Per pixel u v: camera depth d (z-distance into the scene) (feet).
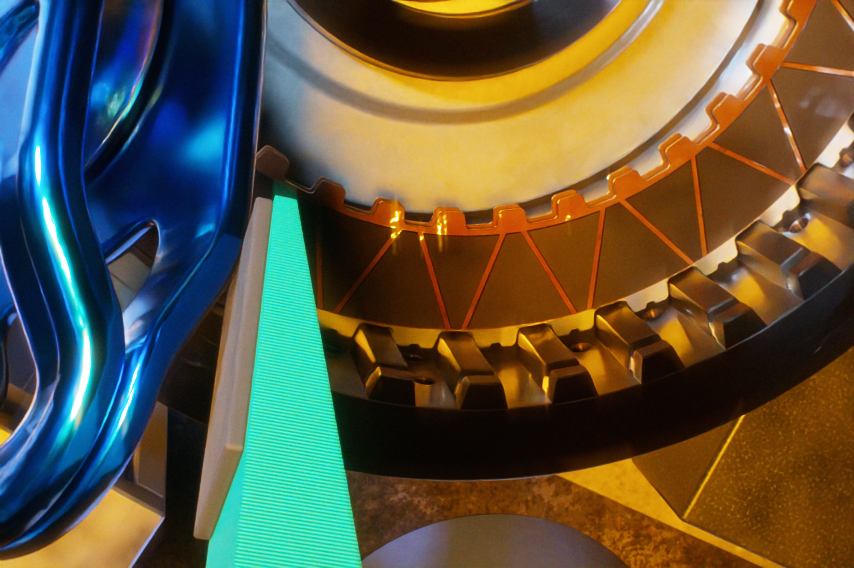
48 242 0.440
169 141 0.531
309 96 0.966
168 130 0.533
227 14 0.530
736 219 0.932
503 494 4.799
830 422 1.351
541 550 4.553
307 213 0.876
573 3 0.937
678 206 0.921
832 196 0.896
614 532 4.922
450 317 0.913
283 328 0.448
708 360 0.854
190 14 0.546
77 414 0.445
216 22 0.533
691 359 0.861
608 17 0.975
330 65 0.948
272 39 0.939
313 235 0.881
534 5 0.933
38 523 0.465
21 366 3.868
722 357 0.856
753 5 1.007
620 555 4.952
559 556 4.540
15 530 0.459
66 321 0.445
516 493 4.808
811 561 1.391
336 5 0.909
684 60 1.009
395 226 0.891
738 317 0.851
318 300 0.895
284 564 0.395
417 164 0.993
